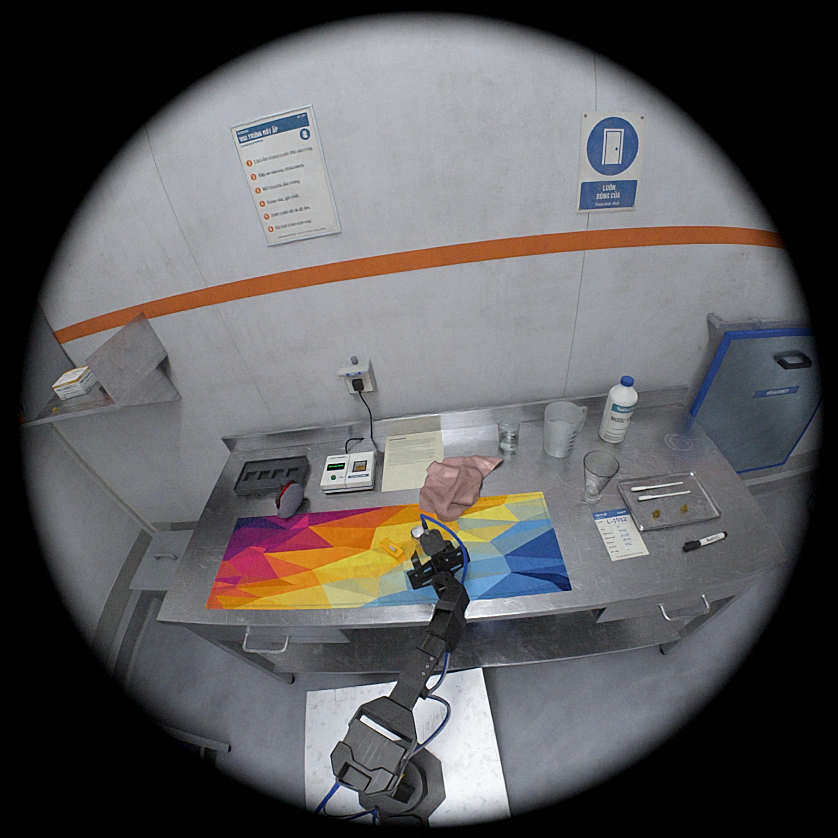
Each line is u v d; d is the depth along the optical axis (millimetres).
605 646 1266
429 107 752
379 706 502
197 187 842
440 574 742
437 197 889
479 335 1159
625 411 1066
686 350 1198
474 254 987
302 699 1443
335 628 867
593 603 803
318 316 1106
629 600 798
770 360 1103
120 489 1697
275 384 1276
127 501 1766
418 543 954
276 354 1193
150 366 1087
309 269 1006
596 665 1396
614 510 977
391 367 1236
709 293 1052
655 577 819
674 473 1018
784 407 1267
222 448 1494
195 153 785
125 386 979
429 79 712
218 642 1066
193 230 915
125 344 987
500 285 1049
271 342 1162
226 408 1347
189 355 1184
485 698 814
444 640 614
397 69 696
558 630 1343
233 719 1384
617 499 1003
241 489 1203
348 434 1332
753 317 1039
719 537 845
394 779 420
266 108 735
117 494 1723
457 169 844
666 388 1211
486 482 1117
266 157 806
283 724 1366
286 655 1398
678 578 805
